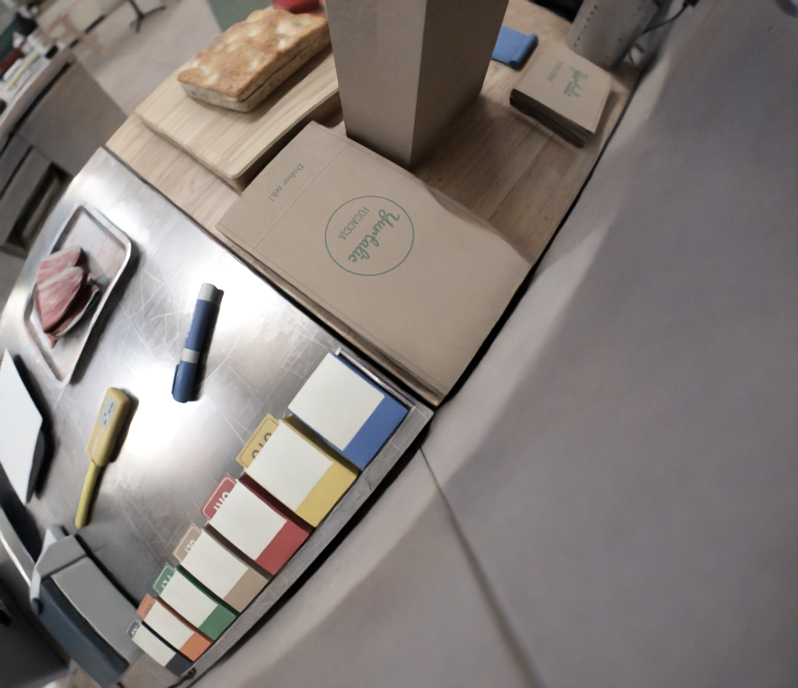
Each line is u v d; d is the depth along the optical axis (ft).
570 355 0.446
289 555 0.732
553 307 0.662
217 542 0.733
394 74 0.703
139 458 0.986
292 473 0.758
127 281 1.067
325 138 1.030
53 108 1.781
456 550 0.354
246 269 1.069
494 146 1.134
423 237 0.987
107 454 0.944
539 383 0.489
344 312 0.961
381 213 0.996
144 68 4.638
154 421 1.004
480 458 0.502
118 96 4.538
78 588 0.704
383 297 0.965
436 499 0.538
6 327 1.046
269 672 0.460
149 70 4.613
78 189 1.133
